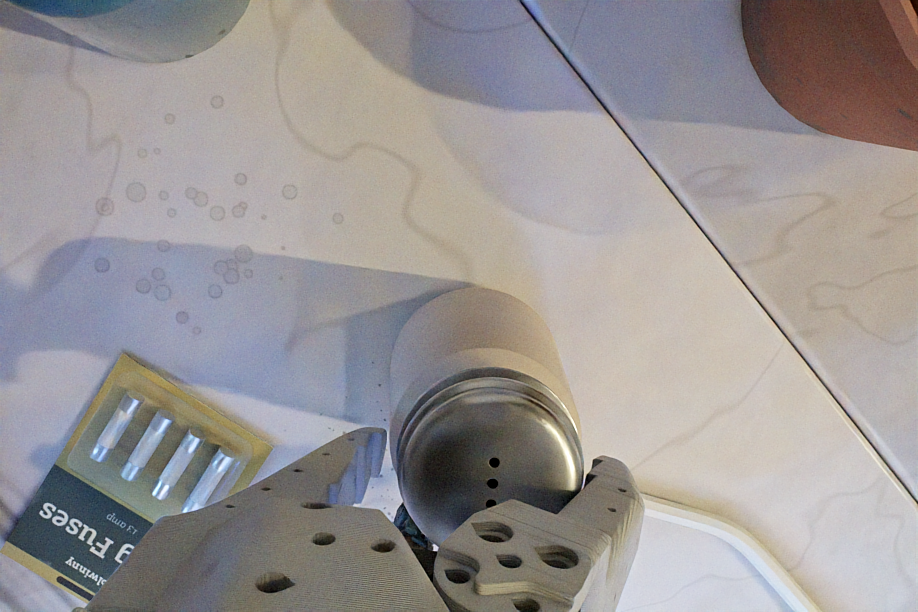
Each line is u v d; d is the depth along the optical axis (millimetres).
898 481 270
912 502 270
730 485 268
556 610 95
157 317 259
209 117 250
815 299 259
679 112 251
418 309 251
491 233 256
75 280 257
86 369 261
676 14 247
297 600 90
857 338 261
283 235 255
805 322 260
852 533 271
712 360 262
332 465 155
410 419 166
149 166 252
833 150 253
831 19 169
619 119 253
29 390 262
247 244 256
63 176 252
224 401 263
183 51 237
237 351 261
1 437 264
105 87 249
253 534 104
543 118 251
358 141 251
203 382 262
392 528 107
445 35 247
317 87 249
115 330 259
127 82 248
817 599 274
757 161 253
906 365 263
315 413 264
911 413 265
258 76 248
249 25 246
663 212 255
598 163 253
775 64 223
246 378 262
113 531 266
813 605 268
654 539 270
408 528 220
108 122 250
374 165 252
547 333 233
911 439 266
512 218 255
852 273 258
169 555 110
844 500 269
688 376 263
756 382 263
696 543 271
